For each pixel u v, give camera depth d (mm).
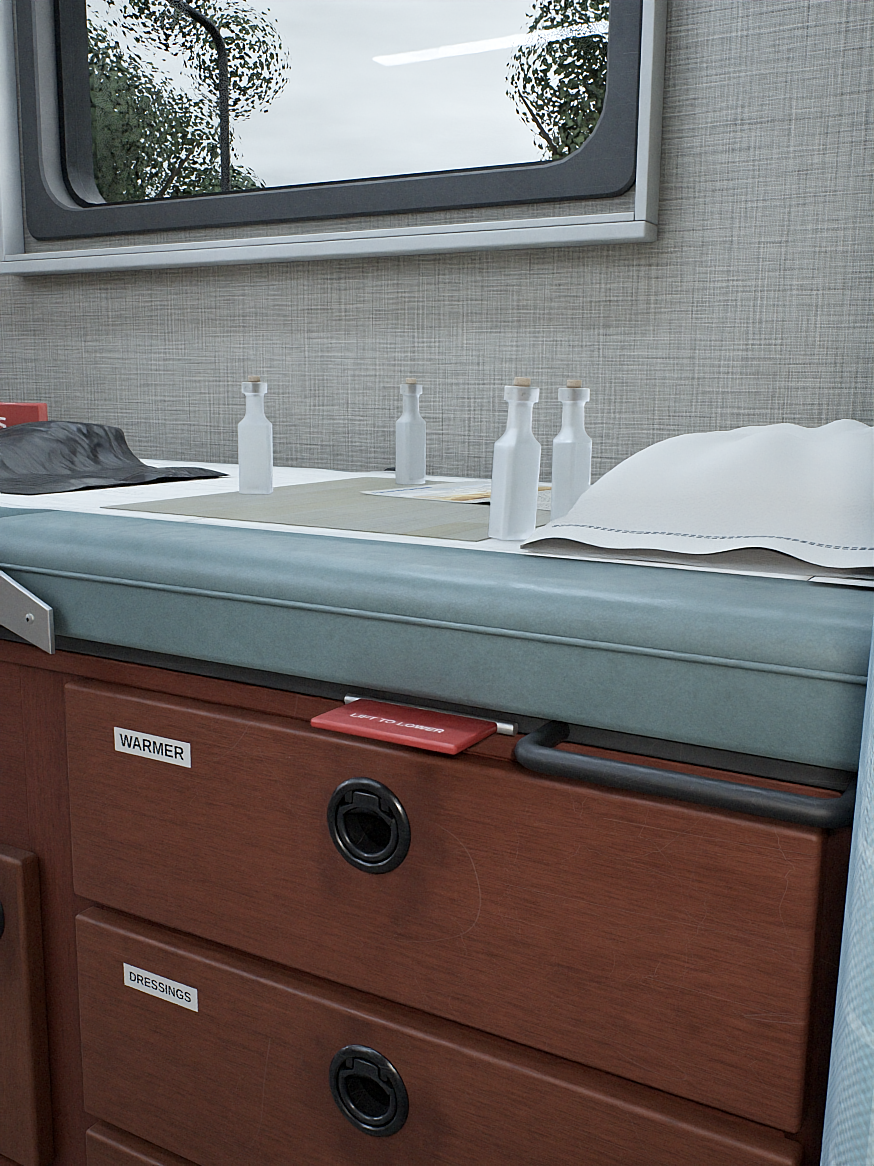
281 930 781
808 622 559
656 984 641
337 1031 768
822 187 1171
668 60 1231
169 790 817
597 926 655
